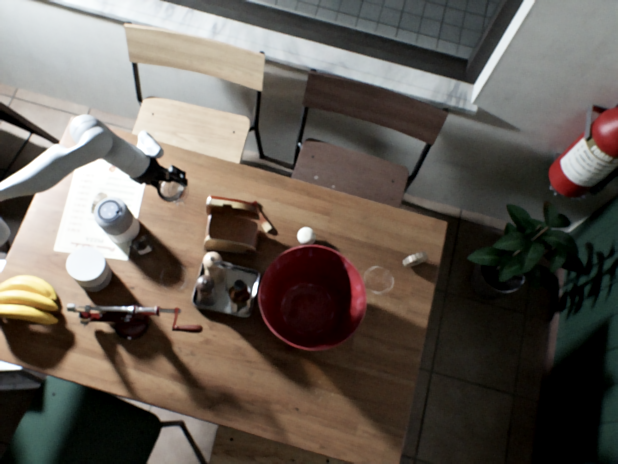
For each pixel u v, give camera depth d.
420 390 2.558
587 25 1.715
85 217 1.916
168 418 2.451
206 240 1.835
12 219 2.680
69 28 2.360
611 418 2.016
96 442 1.977
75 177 1.959
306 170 2.353
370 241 1.958
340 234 1.959
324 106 2.213
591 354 2.254
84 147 1.432
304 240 1.899
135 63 2.249
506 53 1.890
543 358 2.640
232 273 1.887
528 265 2.234
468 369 2.602
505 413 2.552
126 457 1.969
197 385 1.772
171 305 1.845
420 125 2.159
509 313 2.697
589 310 2.362
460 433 2.512
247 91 2.434
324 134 2.574
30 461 1.945
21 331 1.788
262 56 2.100
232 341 1.821
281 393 1.781
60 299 1.827
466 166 2.516
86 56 2.504
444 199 2.810
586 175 2.057
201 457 2.412
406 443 2.483
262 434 1.740
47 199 1.929
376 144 2.541
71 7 2.239
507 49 1.874
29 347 1.775
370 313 1.879
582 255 2.547
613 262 2.279
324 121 2.486
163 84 2.545
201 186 1.980
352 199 2.002
